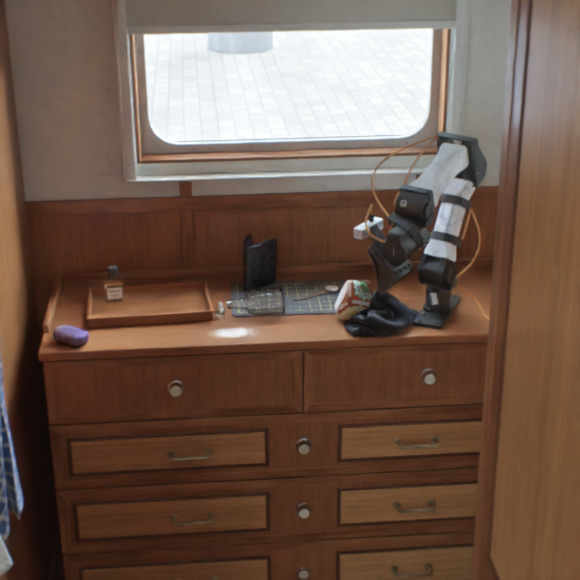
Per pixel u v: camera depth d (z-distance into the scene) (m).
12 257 2.624
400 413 2.685
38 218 2.884
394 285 2.893
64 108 2.780
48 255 2.925
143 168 2.857
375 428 2.692
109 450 2.650
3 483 1.801
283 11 2.712
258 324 2.668
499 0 2.773
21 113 2.775
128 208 2.884
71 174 2.847
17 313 2.663
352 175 2.867
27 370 2.779
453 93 2.813
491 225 3.005
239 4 2.697
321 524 2.791
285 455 2.703
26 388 2.752
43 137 2.803
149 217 2.910
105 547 2.758
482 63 2.830
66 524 2.722
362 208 2.953
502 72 2.844
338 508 2.770
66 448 2.642
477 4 2.772
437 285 2.681
